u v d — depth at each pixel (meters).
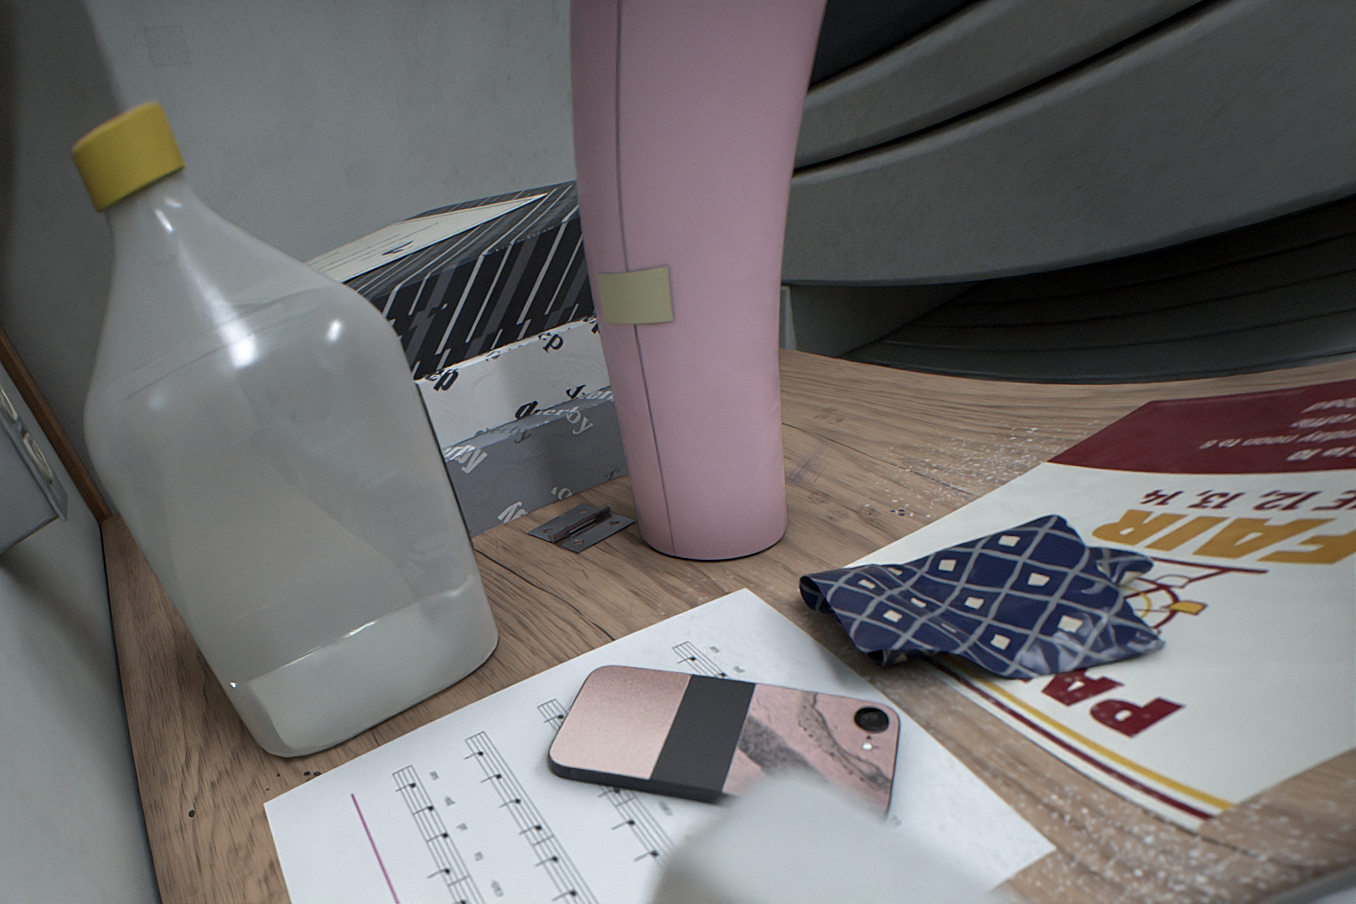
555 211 0.416
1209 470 0.336
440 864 0.334
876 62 0.567
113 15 0.605
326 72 0.663
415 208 0.756
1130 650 0.279
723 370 0.317
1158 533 0.321
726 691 0.332
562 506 0.496
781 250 0.294
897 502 0.400
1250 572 0.291
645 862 0.302
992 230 0.536
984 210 0.536
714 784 0.303
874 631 0.299
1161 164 0.469
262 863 0.369
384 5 0.655
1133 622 0.283
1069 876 0.237
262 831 0.382
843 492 0.421
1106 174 0.485
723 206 0.267
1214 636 0.276
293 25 0.641
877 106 0.570
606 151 0.266
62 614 0.464
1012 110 0.512
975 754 0.280
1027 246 0.523
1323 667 0.255
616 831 0.315
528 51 0.709
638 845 0.308
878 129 0.574
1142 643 0.278
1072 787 0.256
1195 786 0.240
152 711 0.490
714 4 0.234
